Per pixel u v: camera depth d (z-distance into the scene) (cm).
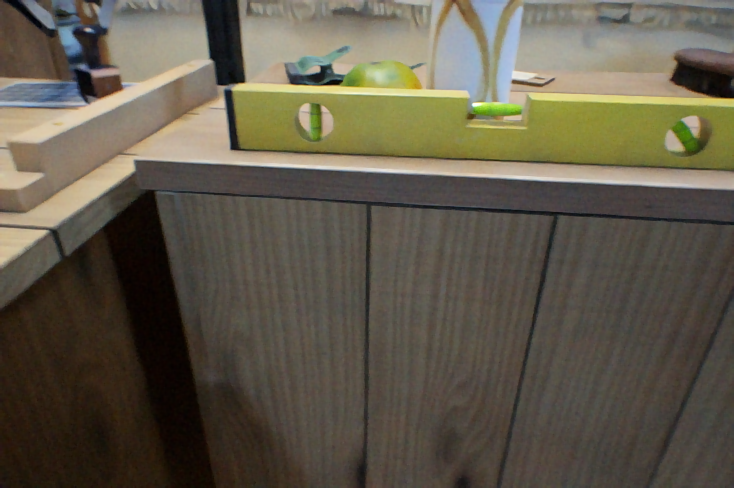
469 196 40.6
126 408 55.4
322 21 184.9
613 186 38.9
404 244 43.4
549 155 41.8
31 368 40.9
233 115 42.7
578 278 43.1
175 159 42.2
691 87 66.4
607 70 182.0
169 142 45.8
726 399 47.5
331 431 55.7
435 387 50.8
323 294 46.9
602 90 66.4
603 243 41.3
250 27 188.7
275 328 49.5
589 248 41.6
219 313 49.4
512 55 43.2
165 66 199.3
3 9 279.9
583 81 71.2
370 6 175.0
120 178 48.7
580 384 48.6
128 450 56.3
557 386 49.0
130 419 56.3
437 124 41.4
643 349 45.8
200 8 183.9
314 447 57.3
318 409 54.2
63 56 327.9
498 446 53.9
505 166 41.3
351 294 46.5
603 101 39.4
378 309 47.0
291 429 56.3
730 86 62.3
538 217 40.8
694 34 173.5
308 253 44.9
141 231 56.1
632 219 40.0
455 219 41.7
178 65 198.6
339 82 69.0
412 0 176.0
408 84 44.9
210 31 109.7
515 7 40.8
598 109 39.7
